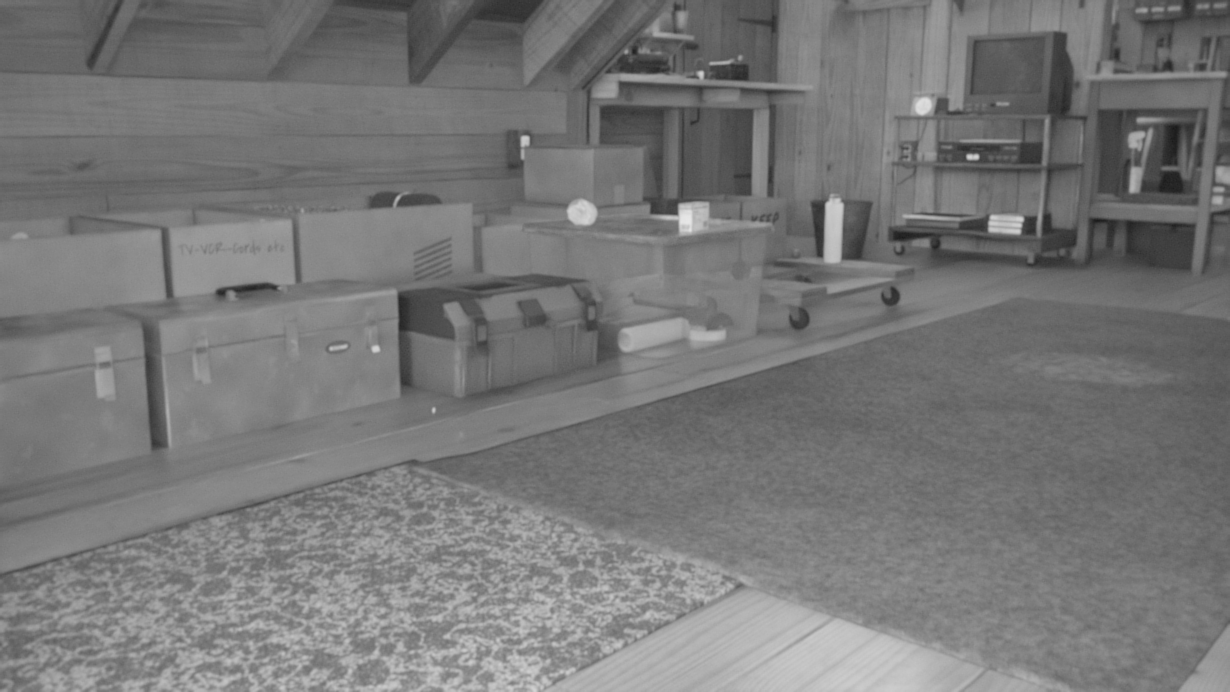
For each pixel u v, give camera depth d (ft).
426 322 7.598
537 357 8.070
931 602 4.304
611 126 15.821
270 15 9.274
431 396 7.629
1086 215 14.945
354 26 10.037
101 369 5.997
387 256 8.621
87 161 8.416
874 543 4.912
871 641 4.019
